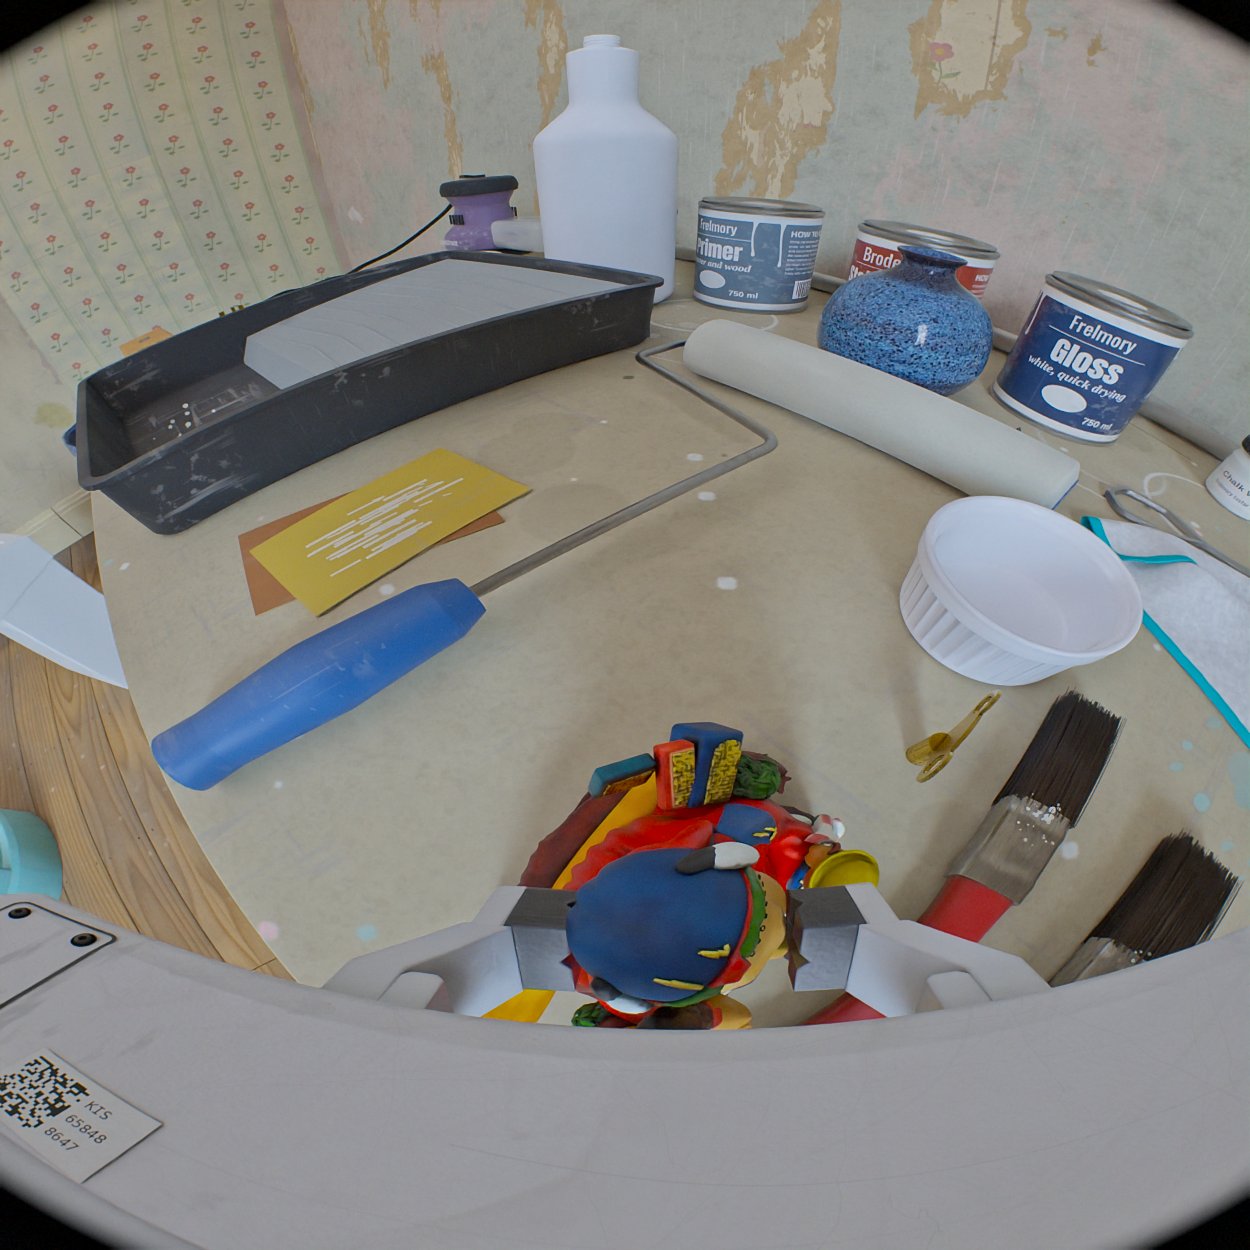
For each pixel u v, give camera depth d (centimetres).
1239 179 12.9
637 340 35.3
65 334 88.7
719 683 18.9
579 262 36.3
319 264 124.0
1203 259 21.5
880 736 17.4
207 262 100.8
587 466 26.4
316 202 103.9
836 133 32.6
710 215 33.5
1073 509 25.1
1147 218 22.1
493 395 31.5
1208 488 27.1
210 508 24.5
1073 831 14.7
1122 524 22.9
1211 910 10.7
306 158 88.2
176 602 21.5
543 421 29.3
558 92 43.1
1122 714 17.4
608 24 28.2
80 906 68.1
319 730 17.7
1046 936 12.4
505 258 38.5
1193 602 19.5
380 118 64.5
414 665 17.7
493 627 20.4
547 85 42.4
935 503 24.9
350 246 121.0
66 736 93.1
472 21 32.6
